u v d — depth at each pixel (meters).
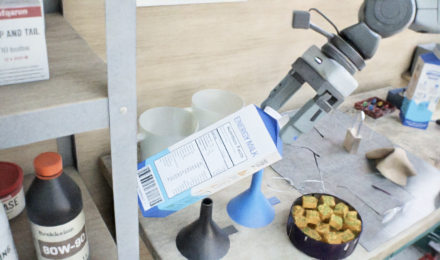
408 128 1.267
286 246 0.769
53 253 0.595
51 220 0.561
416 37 1.528
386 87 1.563
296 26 0.532
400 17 0.507
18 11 0.425
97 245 0.722
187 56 0.972
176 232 0.773
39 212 0.554
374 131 1.216
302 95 1.296
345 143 1.114
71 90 0.461
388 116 1.329
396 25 0.511
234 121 0.588
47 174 0.547
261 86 1.168
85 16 0.785
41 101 0.431
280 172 0.978
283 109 1.276
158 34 0.898
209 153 0.585
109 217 1.083
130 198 0.546
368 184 0.969
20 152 0.846
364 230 0.823
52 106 0.423
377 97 1.410
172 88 0.993
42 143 0.866
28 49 0.451
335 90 0.541
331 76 0.526
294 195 0.910
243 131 0.581
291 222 0.771
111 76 0.441
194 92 1.038
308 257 0.749
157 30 0.892
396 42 1.462
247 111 0.586
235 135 0.582
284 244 0.773
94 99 0.447
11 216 0.742
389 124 1.277
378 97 1.464
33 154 0.866
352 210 0.816
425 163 1.081
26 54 0.452
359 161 1.057
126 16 0.417
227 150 0.580
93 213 0.794
